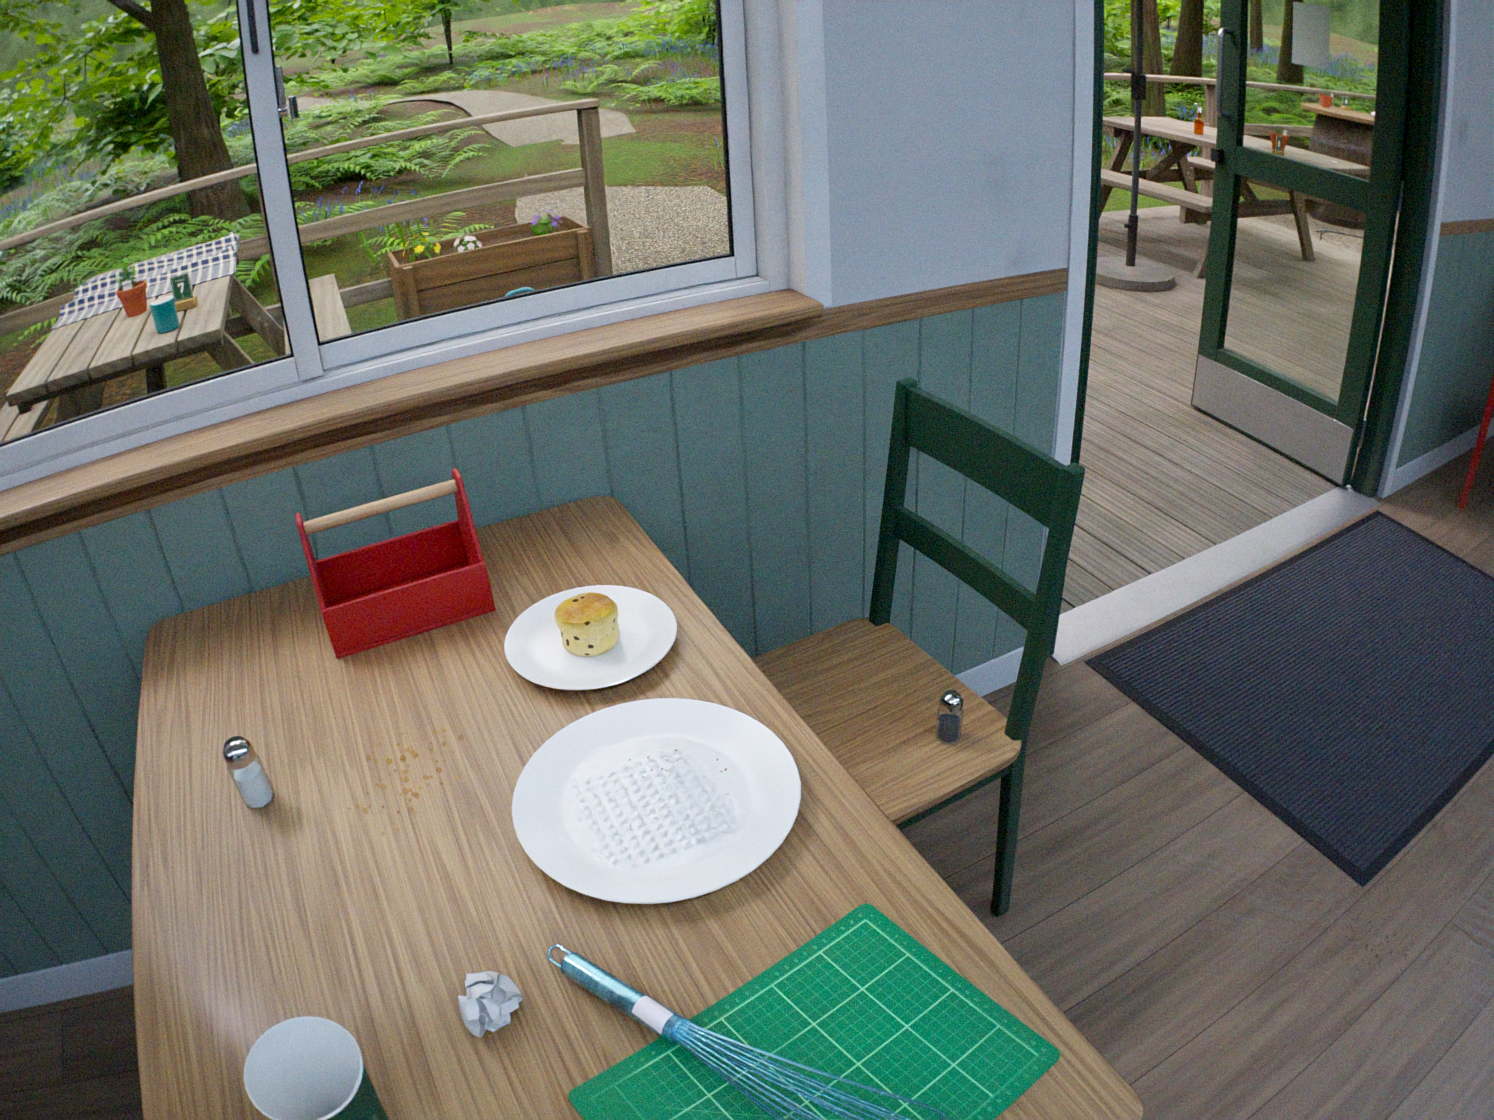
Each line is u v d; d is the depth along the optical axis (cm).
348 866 82.7
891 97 141.8
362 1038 66.3
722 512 160.6
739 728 96.8
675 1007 70.1
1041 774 191.3
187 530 120.1
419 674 108.4
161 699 104.1
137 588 119.4
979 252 162.2
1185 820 175.5
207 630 116.9
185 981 69.2
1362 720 192.3
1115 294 470.4
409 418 129.5
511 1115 61.1
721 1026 68.1
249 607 121.5
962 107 148.1
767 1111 58.8
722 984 72.0
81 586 114.9
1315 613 229.2
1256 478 295.6
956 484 182.2
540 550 131.3
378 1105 56.2
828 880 81.0
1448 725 185.9
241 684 106.9
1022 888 166.0
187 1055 62.4
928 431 143.1
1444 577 237.5
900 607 189.4
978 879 169.0
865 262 152.9
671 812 88.1
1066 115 157.8
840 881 80.9
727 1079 61.6
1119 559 258.9
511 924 77.5
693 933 76.6
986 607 201.5
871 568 181.4
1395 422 268.3
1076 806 182.5
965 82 146.2
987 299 166.5
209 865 81.6
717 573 165.5
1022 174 159.1
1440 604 226.9
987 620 203.5
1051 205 164.9
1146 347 402.5
